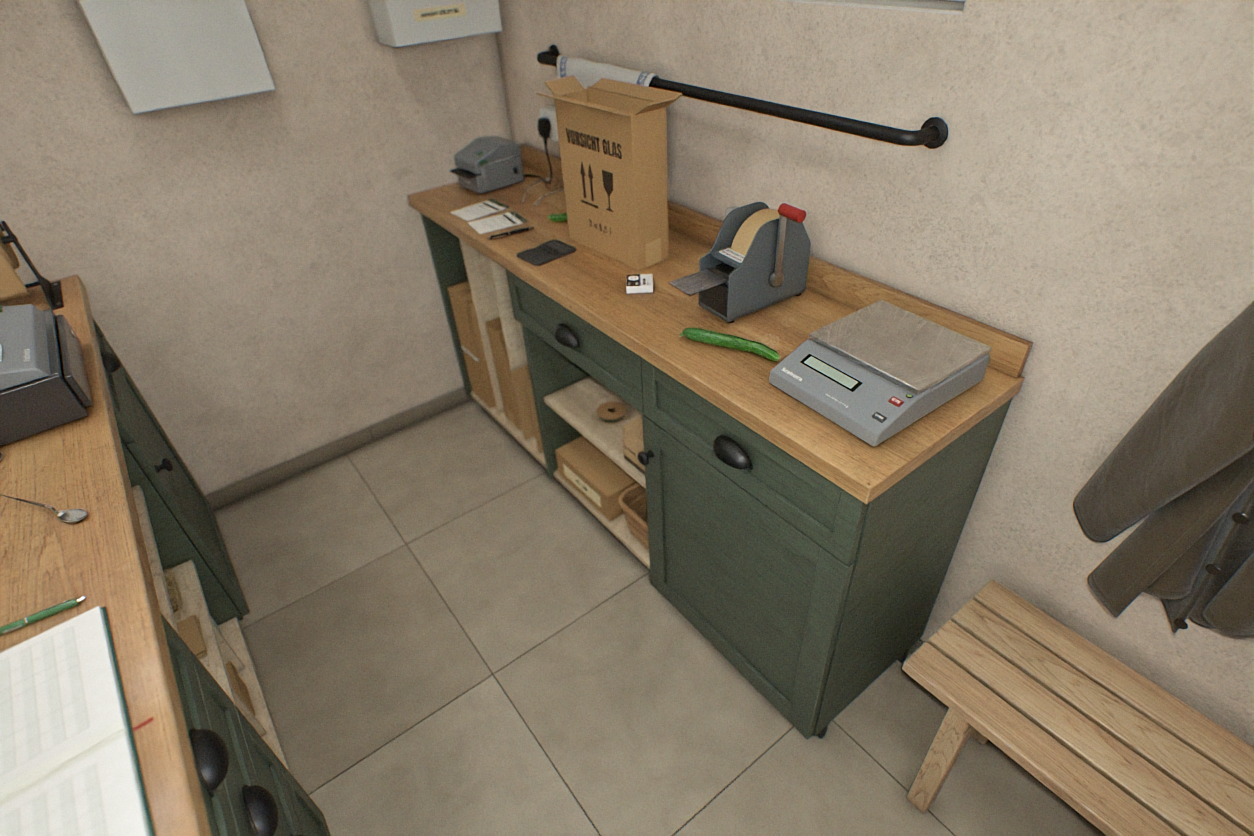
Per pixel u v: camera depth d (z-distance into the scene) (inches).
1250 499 33.53
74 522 39.12
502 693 68.25
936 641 51.23
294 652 73.29
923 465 43.78
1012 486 51.80
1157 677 48.67
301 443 95.20
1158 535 37.97
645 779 60.87
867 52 46.75
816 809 58.17
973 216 45.53
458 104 86.39
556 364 79.66
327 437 97.26
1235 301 36.02
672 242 68.79
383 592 79.21
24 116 62.58
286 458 94.88
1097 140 38.02
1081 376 44.16
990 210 44.45
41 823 25.43
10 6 58.82
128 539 37.80
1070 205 40.50
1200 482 34.95
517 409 93.42
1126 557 39.98
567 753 63.08
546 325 68.26
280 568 82.95
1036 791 58.45
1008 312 46.34
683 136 65.15
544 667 70.35
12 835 25.14
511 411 94.88
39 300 63.42
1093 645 50.32
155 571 51.38
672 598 70.50
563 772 61.72
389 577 80.97
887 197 50.16
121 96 66.08
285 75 73.52
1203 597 39.83
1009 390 46.39
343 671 71.14
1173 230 36.92
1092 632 51.45
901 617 58.64
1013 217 43.45
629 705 66.55
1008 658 49.98
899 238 50.77
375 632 74.83
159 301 76.29
